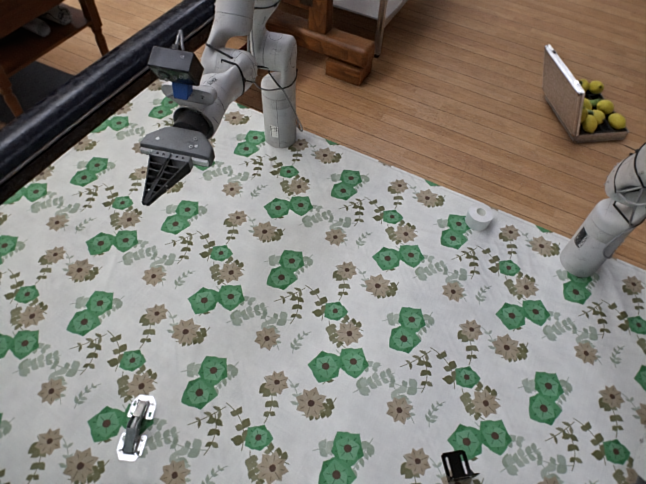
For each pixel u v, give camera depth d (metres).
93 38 2.969
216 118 0.826
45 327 1.061
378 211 1.292
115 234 1.216
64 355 1.025
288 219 1.265
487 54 3.022
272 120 1.337
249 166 1.371
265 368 1.027
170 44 2.013
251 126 1.469
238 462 0.916
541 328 1.107
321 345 1.063
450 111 2.679
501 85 2.839
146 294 1.120
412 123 2.607
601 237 1.073
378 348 1.064
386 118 2.623
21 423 0.940
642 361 1.067
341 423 0.967
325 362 1.040
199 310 1.101
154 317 1.086
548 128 2.630
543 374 1.042
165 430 0.945
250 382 1.008
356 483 0.903
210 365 1.026
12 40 2.136
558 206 2.300
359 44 2.643
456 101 2.733
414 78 2.843
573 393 1.019
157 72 0.719
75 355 1.027
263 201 1.297
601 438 0.966
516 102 2.751
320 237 1.235
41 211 1.250
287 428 0.957
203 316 1.093
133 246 1.197
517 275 1.189
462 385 1.021
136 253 1.185
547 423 0.980
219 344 1.055
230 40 3.003
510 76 2.895
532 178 2.402
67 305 1.095
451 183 2.359
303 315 1.104
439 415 0.983
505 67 2.948
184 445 0.930
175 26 2.038
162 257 1.181
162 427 0.948
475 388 1.019
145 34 1.968
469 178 2.384
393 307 1.125
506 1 3.427
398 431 0.961
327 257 1.200
